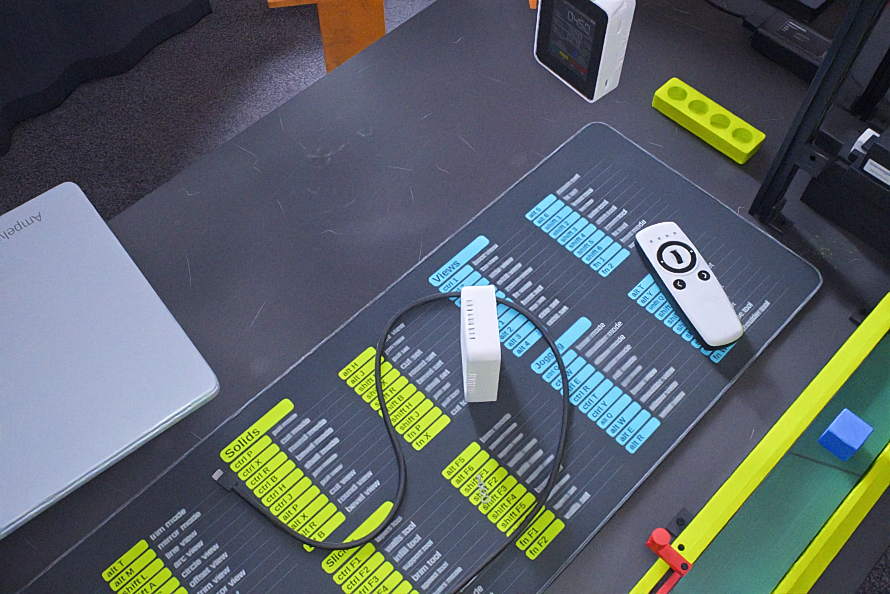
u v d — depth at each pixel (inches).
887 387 27.98
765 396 30.91
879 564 57.16
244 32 82.68
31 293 29.54
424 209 35.10
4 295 29.41
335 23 53.20
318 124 37.43
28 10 68.80
